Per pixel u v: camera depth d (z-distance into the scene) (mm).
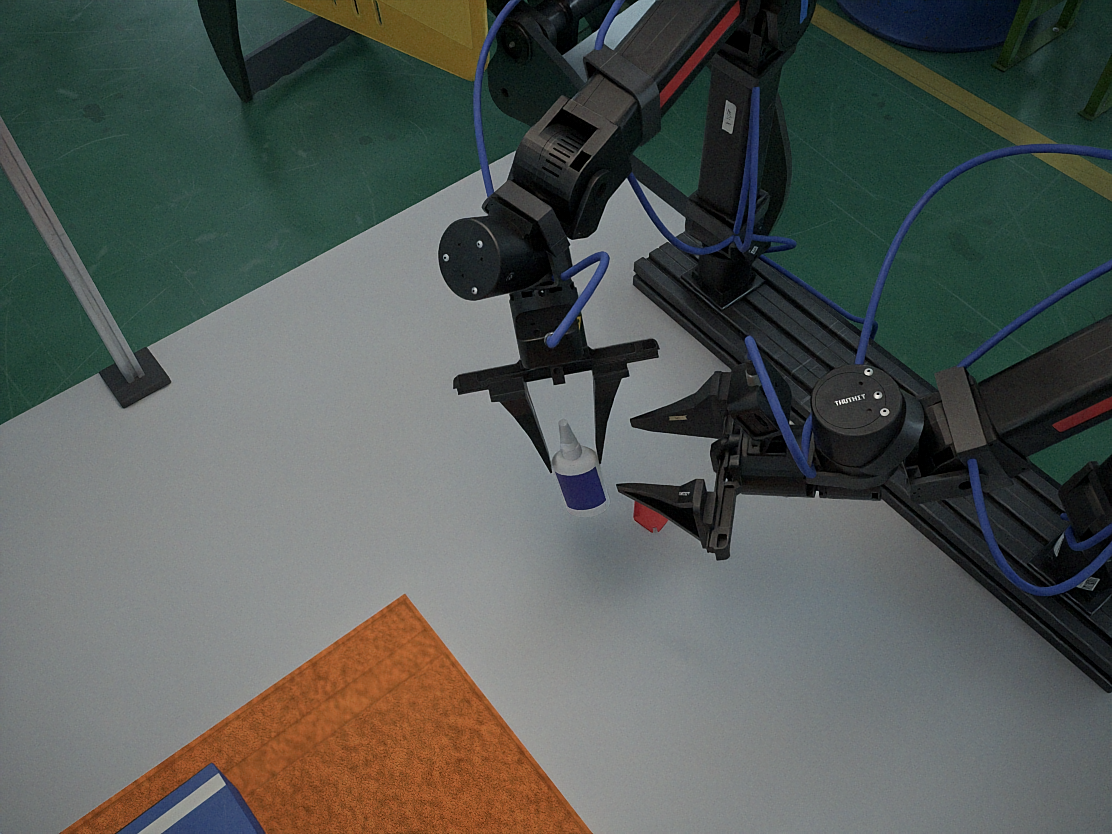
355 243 1312
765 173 2128
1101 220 2357
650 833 887
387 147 2551
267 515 1080
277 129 2599
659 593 1019
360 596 1023
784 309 1181
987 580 1005
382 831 889
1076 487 891
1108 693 953
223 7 2416
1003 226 2352
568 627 1000
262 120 2621
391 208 2423
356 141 2567
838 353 1141
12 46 2822
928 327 2180
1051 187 2424
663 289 1207
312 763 924
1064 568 954
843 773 914
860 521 1063
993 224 2356
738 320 1172
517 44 1776
